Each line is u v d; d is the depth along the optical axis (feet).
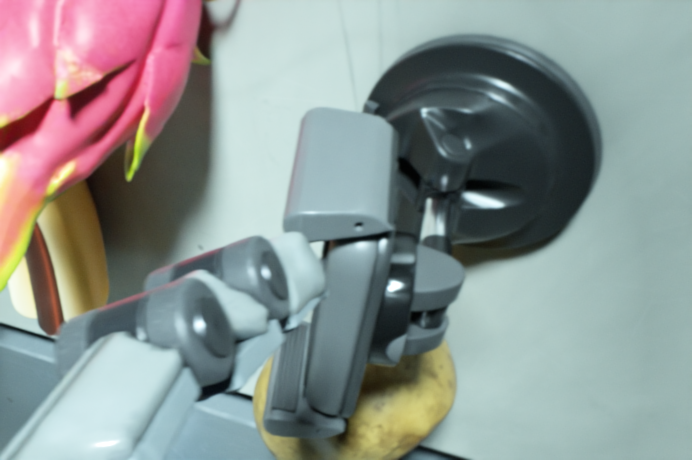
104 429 0.252
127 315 0.311
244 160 1.158
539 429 1.155
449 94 0.830
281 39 0.990
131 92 0.904
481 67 0.830
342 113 0.705
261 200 1.190
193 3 0.928
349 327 0.713
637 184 0.845
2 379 2.248
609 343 0.992
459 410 1.229
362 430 1.015
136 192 1.354
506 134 0.816
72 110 0.886
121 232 1.454
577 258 0.943
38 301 1.469
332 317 0.713
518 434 1.187
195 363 0.299
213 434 1.734
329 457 1.083
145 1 0.861
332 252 0.671
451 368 1.052
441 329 0.770
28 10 0.846
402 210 0.915
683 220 0.841
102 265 1.424
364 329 0.712
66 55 0.842
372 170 0.656
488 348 1.114
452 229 0.902
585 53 0.792
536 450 1.186
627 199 0.862
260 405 1.174
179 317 0.297
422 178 0.860
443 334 0.776
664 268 0.887
